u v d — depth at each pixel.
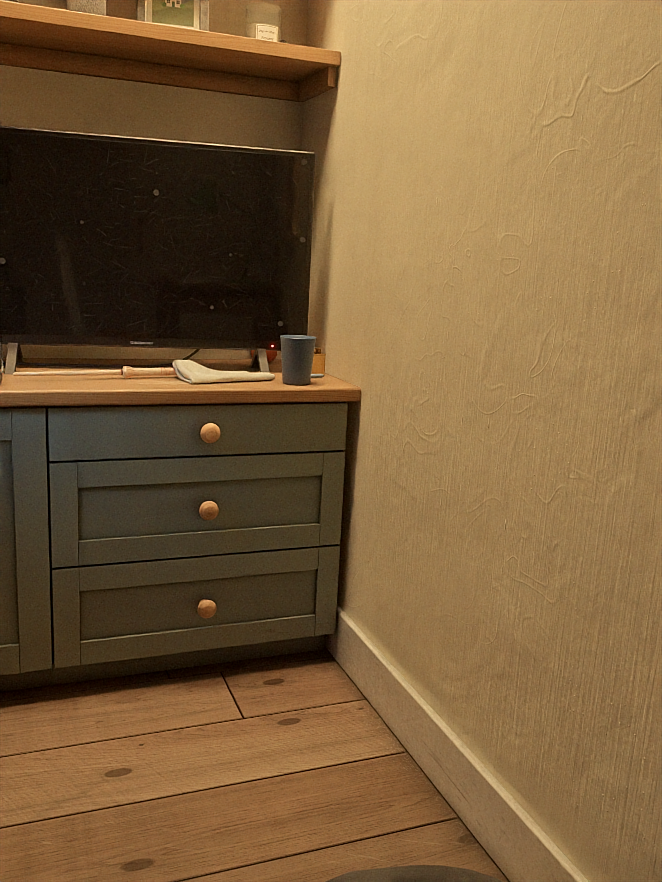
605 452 1.010
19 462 1.507
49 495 1.559
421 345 1.454
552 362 1.104
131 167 1.680
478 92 1.254
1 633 1.573
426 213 1.421
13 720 1.562
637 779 0.976
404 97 1.485
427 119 1.407
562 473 1.091
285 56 1.709
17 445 1.499
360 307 1.702
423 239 1.435
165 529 1.645
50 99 1.785
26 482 1.519
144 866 1.211
